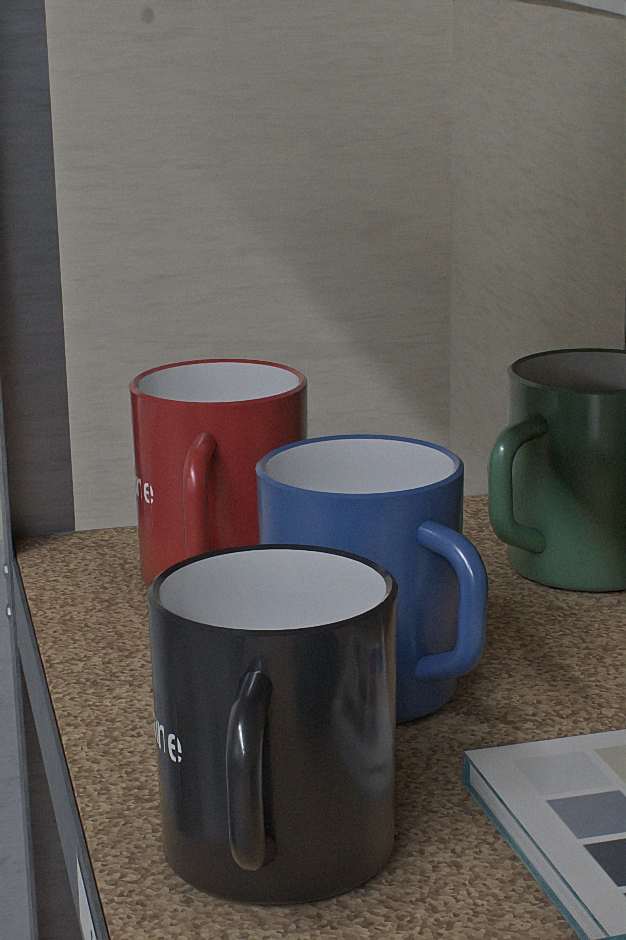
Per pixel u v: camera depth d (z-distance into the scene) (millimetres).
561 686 765
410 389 1527
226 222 1452
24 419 935
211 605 644
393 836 631
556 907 603
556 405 837
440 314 1514
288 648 575
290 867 598
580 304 1230
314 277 1481
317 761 589
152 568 862
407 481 770
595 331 1208
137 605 857
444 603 727
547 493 853
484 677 775
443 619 729
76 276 1438
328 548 643
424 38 1445
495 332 1407
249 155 1441
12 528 950
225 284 1466
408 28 1440
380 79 1447
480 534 941
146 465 846
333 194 1465
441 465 752
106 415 1475
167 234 1444
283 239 1466
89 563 910
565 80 1223
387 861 633
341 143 1455
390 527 702
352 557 636
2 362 925
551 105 1252
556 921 595
